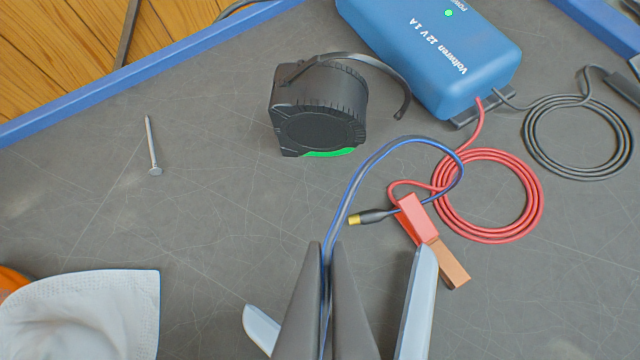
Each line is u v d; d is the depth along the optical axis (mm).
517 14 349
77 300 267
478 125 290
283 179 302
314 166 304
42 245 299
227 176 309
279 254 277
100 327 262
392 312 252
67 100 345
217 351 253
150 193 309
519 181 282
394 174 294
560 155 287
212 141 325
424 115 314
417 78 294
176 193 307
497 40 282
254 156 314
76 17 652
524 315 244
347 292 104
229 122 331
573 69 318
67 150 336
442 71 277
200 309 266
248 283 270
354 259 270
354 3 324
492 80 281
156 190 310
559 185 277
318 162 306
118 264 286
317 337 95
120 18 689
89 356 237
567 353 233
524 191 278
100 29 687
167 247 288
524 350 236
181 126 335
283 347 89
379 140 308
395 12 305
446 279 256
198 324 262
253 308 247
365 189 292
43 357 208
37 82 706
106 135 339
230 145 321
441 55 282
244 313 228
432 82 281
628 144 282
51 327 229
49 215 310
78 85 751
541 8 349
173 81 358
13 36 627
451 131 305
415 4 306
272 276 271
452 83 272
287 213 290
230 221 292
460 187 284
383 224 278
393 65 318
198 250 285
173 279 277
